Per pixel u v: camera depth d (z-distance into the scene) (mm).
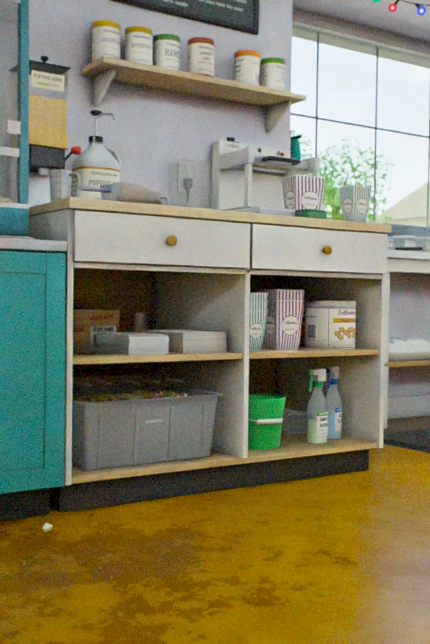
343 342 2890
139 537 2099
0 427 2149
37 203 2766
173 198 3152
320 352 2779
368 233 2846
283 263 2647
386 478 2850
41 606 1620
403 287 4378
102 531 2150
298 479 2807
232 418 2651
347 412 3067
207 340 2602
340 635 1497
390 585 1766
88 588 1724
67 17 2897
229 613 1594
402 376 4392
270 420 2741
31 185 2753
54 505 2365
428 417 4418
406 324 4398
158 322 3053
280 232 2637
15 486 2170
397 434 3746
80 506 2366
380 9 3940
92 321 2728
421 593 1720
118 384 2820
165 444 2525
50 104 2661
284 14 3418
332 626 1538
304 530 2182
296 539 2098
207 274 2772
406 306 4394
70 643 1448
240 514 2338
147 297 3071
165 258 2407
